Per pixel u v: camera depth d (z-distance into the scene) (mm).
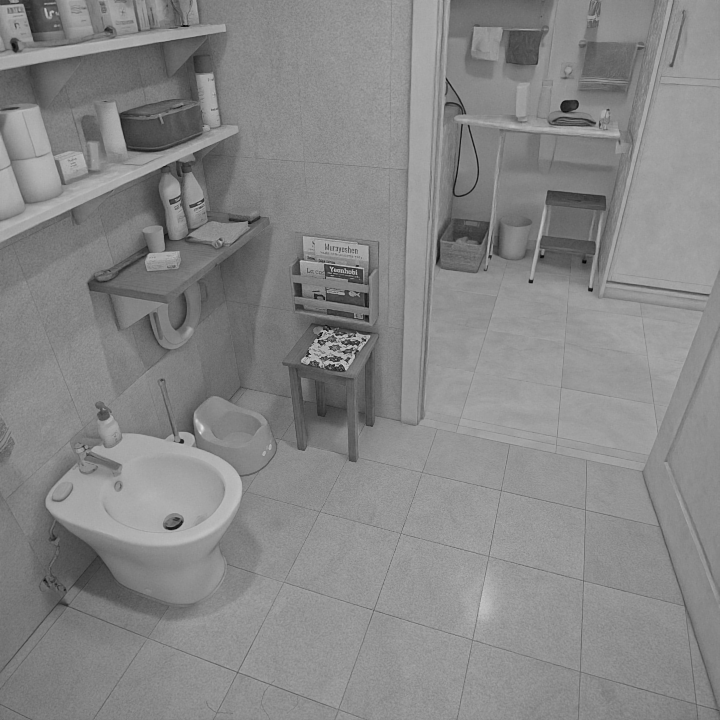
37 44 1114
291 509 1985
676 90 2568
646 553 1802
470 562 1792
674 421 1837
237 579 1754
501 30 3097
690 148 2679
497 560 1796
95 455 1572
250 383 2550
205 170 2017
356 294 2010
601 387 2538
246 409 2249
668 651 1532
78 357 1606
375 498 2022
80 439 1550
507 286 3372
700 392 1671
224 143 1934
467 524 1918
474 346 2835
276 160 1904
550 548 1829
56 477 1601
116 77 1549
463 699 1444
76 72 1417
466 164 3650
